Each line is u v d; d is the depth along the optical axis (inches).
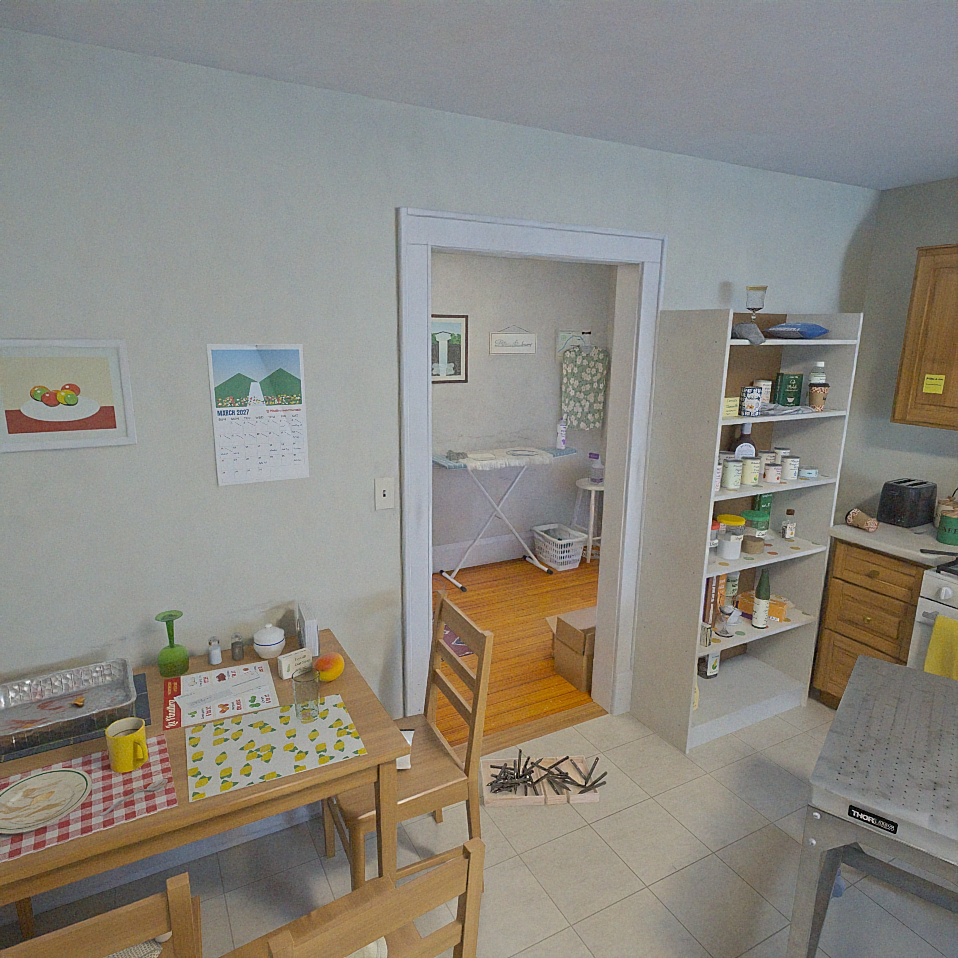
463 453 172.69
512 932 77.09
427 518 93.02
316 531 86.26
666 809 97.06
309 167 76.48
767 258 115.41
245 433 79.15
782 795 100.39
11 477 69.00
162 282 71.81
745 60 66.10
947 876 52.26
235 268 74.98
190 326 74.03
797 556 113.01
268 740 64.35
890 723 66.20
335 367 82.87
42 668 74.22
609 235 97.66
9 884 50.43
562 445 188.21
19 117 63.24
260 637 79.28
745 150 99.02
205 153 71.19
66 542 72.69
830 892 78.01
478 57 66.11
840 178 116.55
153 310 71.96
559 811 96.32
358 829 71.32
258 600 84.49
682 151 99.94
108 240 68.66
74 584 73.95
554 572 190.07
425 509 92.56
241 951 55.53
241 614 83.82
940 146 96.02
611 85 73.22
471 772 77.39
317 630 81.01
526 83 72.94
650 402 108.34
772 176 111.83
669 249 104.53
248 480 80.45
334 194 78.43
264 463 80.96
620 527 112.64
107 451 72.71
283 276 77.63
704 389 98.33
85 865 52.86
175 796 56.65
